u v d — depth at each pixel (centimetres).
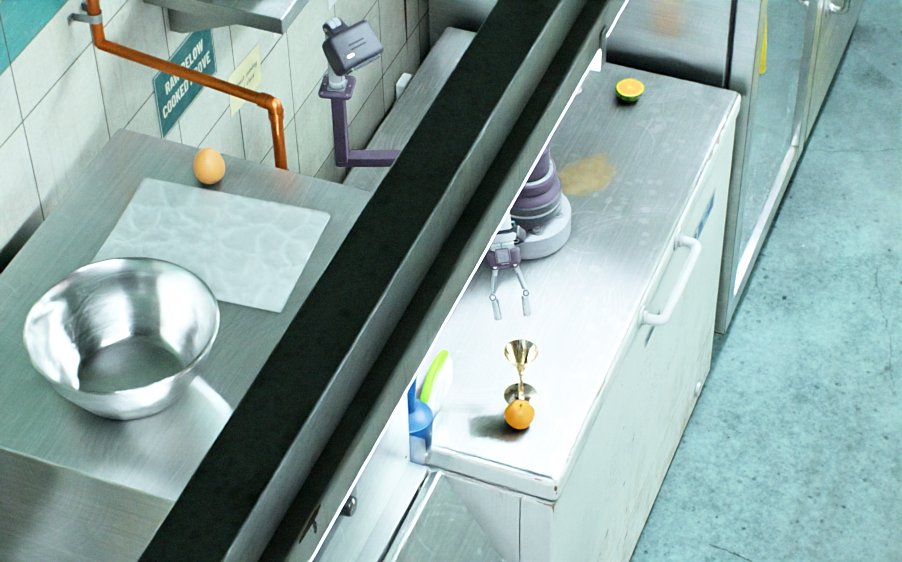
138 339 256.5
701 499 434.4
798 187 507.8
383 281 116.3
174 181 279.3
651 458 410.9
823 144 519.8
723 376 460.7
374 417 114.7
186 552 102.1
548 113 134.3
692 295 408.2
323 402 110.2
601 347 348.6
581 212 374.2
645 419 392.4
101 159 283.0
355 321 113.9
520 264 364.2
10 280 265.4
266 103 277.8
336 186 277.7
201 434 244.8
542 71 135.8
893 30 554.6
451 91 129.0
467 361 346.8
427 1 429.9
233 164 281.6
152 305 255.6
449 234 124.8
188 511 104.1
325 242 269.5
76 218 274.0
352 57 340.6
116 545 248.7
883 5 563.1
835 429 448.3
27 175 285.1
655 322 355.8
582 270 362.8
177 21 314.4
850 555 422.5
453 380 343.6
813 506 432.3
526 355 335.8
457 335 351.5
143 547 246.5
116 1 297.2
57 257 268.4
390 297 116.7
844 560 421.6
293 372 111.1
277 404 109.4
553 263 364.2
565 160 385.1
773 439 446.5
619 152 386.6
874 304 476.8
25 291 263.8
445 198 122.1
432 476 311.9
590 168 383.1
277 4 298.9
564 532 344.7
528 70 132.4
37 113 283.4
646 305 360.1
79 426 246.2
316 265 266.3
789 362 463.5
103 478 240.1
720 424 450.1
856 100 532.7
